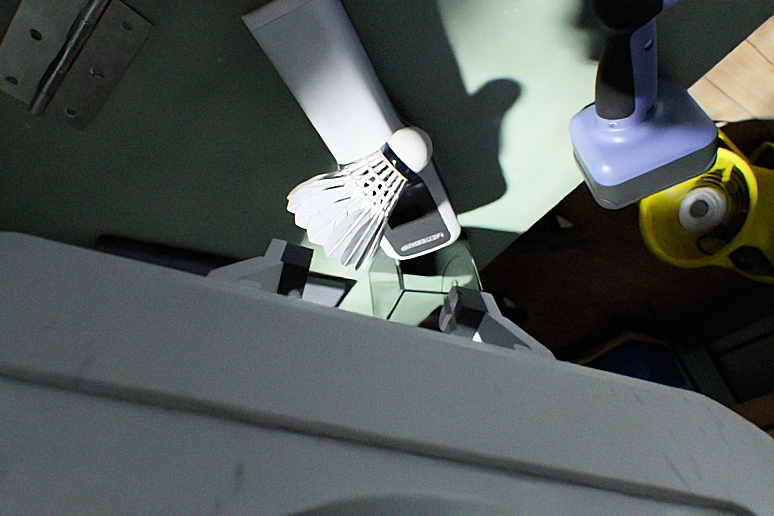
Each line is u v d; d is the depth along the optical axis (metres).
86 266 0.092
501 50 0.292
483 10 0.271
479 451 0.081
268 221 0.393
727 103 1.317
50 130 0.299
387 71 0.295
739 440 0.109
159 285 0.094
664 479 0.090
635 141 0.290
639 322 2.448
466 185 0.387
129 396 0.071
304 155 0.341
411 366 0.096
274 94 0.298
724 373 2.247
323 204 0.252
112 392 0.071
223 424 0.073
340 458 0.074
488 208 0.414
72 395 0.069
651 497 0.088
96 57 0.264
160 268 0.100
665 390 0.121
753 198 1.146
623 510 0.082
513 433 0.088
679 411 0.113
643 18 0.220
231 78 0.286
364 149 0.269
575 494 0.082
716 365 2.279
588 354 2.417
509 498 0.077
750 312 2.267
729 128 1.396
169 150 0.323
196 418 0.072
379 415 0.081
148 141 0.315
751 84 1.273
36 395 0.067
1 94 0.276
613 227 1.733
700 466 0.097
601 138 0.301
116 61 0.267
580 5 0.275
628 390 0.114
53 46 0.256
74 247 0.098
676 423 0.108
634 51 0.240
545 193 0.407
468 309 0.148
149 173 0.337
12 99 0.279
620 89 0.260
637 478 0.087
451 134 0.341
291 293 0.142
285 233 0.408
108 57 0.264
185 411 0.072
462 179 0.380
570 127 0.324
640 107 0.273
